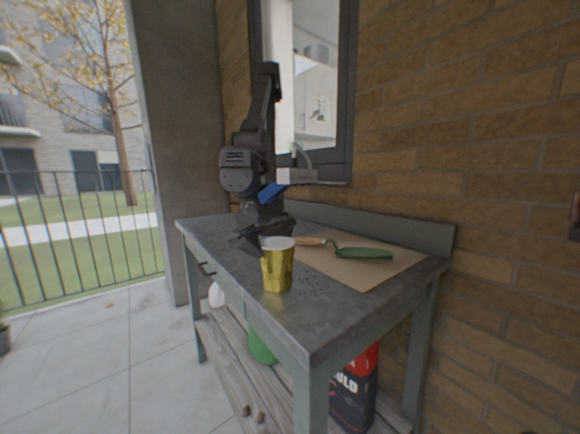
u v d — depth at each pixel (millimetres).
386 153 694
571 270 427
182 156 1601
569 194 416
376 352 622
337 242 706
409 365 665
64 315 1673
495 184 497
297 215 1083
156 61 1423
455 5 510
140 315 1658
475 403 592
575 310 430
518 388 515
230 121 1637
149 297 1896
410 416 687
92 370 1202
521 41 437
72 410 1002
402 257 579
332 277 476
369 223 753
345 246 668
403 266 525
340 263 547
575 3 383
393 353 776
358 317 349
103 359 1272
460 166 545
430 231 599
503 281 510
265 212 413
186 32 1496
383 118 686
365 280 461
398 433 668
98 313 1690
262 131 447
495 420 561
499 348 533
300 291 426
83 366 1228
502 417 548
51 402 1038
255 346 911
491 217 511
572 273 426
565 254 430
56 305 1803
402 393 770
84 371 1197
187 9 1479
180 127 1564
